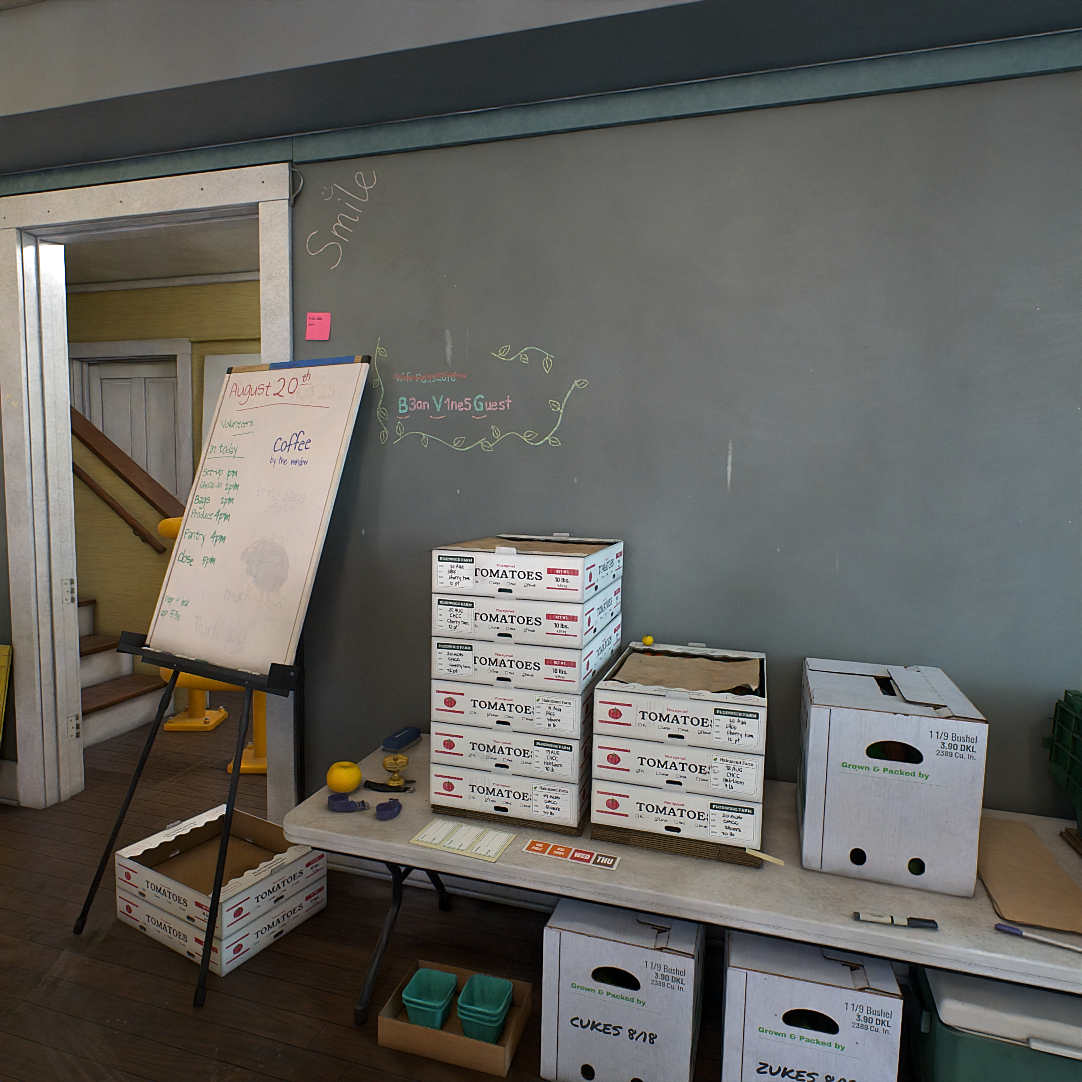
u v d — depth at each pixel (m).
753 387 1.811
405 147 2.004
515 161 1.939
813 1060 1.323
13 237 2.437
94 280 4.839
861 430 1.747
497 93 1.851
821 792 1.401
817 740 1.396
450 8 1.630
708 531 1.872
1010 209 1.622
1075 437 1.621
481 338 2.008
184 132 2.101
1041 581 1.664
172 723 3.453
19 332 2.464
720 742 1.415
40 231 2.450
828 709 1.385
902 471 1.729
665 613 1.921
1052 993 1.310
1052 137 1.588
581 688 1.500
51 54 1.961
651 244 1.854
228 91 1.870
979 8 1.484
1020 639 1.685
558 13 1.561
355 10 1.696
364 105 1.926
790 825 1.606
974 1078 1.283
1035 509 1.655
